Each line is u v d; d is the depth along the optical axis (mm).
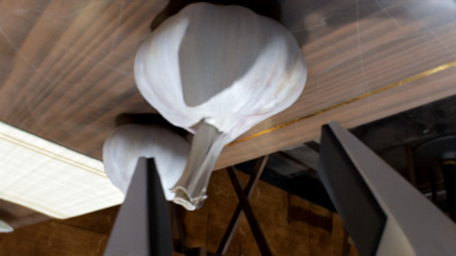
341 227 2725
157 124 222
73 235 1279
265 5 135
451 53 148
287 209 2281
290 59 118
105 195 360
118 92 196
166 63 115
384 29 140
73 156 279
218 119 123
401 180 74
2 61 174
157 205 78
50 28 151
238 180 1604
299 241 2280
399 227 64
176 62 111
